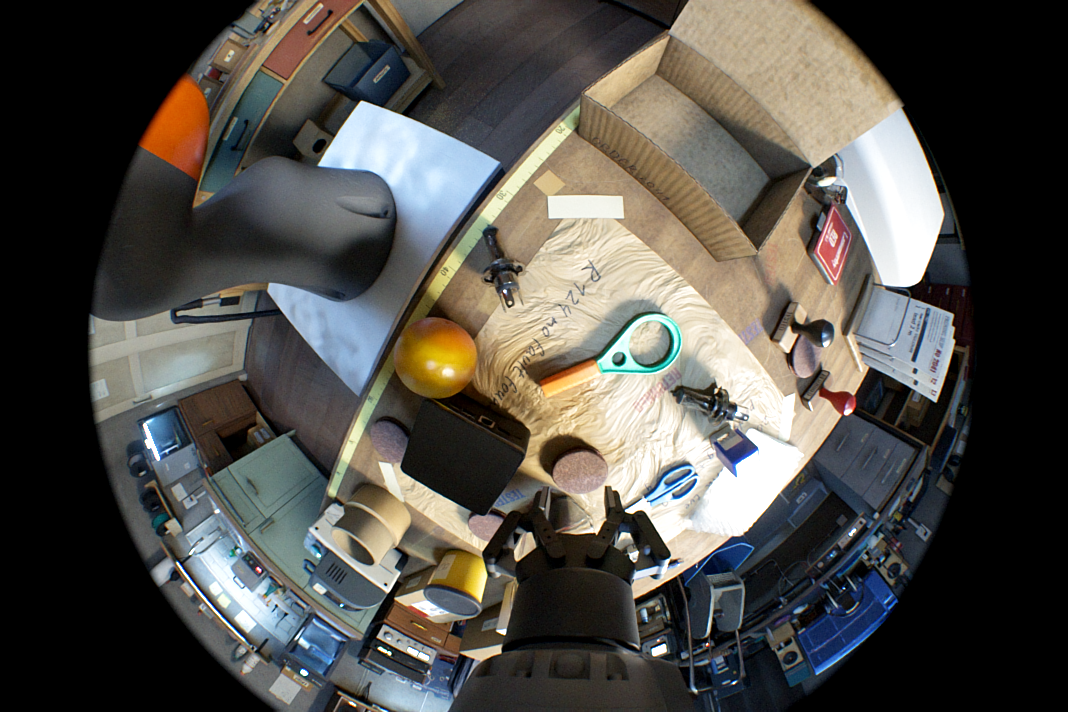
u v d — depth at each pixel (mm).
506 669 54
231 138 311
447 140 319
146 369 483
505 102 925
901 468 394
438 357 203
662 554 134
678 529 297
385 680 685
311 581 241
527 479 301
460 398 270
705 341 245
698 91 167
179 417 743
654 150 160
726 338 241
